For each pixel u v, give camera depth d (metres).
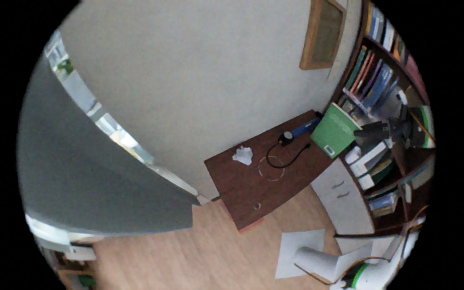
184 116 0.253
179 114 0.242
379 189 0.326
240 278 0.714
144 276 0.691
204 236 0.920
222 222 0.969
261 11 0.119
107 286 0.462
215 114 0.291
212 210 1.023
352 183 0.524
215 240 0.899
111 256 0.746
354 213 0.518
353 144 0.629
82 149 0.084
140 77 0.144
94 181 0.124
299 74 0.289
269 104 0.350
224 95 0.256
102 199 0.132
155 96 0.185
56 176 0.054
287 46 0.199
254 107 0.333
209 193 0.815
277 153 0.425
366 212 0.409
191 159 0.395
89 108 0.166
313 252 0.581
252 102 0.313
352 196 0.531
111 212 0.143
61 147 0.067
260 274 0.715
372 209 0.385
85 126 0.100
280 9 0.117
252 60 0.208
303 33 0.172
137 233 0.193
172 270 0.759
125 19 0.061
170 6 0.077
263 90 0.292
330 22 0.128
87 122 0.107
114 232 0.135
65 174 0.070
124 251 0.809
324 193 0.814
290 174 0.385
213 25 0.127
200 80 0.203
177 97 0.209
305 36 0.180
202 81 0.206
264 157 0.422
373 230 0.326
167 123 0.244
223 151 0.446
